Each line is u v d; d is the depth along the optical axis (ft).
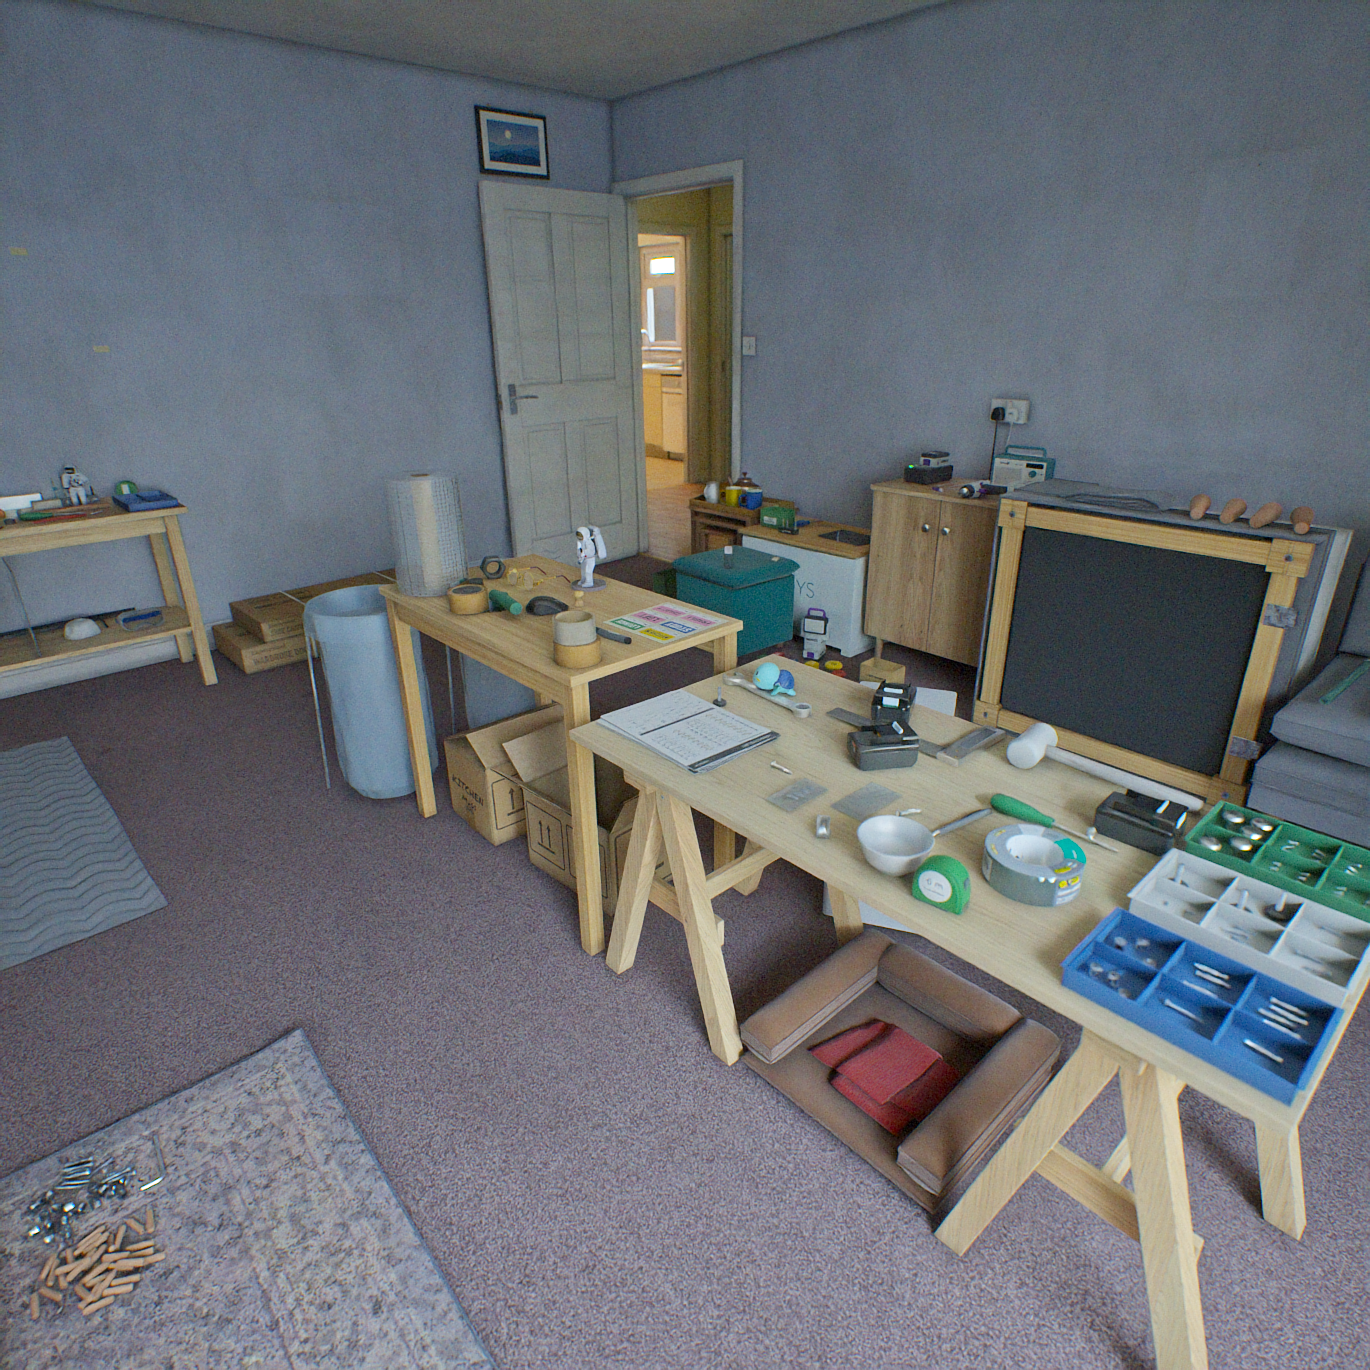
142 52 10.580
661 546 18.515
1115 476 10.473
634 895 5.963
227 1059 5.763
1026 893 3.852
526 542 15.770
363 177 12.646
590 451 16.246
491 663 6.626
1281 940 3.540
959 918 3.791
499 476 15.525
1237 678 8.054
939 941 3.708
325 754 8.923
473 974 6.482
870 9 10.637
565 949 6.726
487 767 7.738
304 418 13.017
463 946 6.773
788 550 12.646
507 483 15.273
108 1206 4.786
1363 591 8.059
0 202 10.092
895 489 11.046
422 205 13.319
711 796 4.780
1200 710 8.376
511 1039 5.893
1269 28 8.306
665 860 7.371
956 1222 4.446
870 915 6.877
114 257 10.948
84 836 8.278
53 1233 4.602
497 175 13.981
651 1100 5.420
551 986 6.356
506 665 6.453
